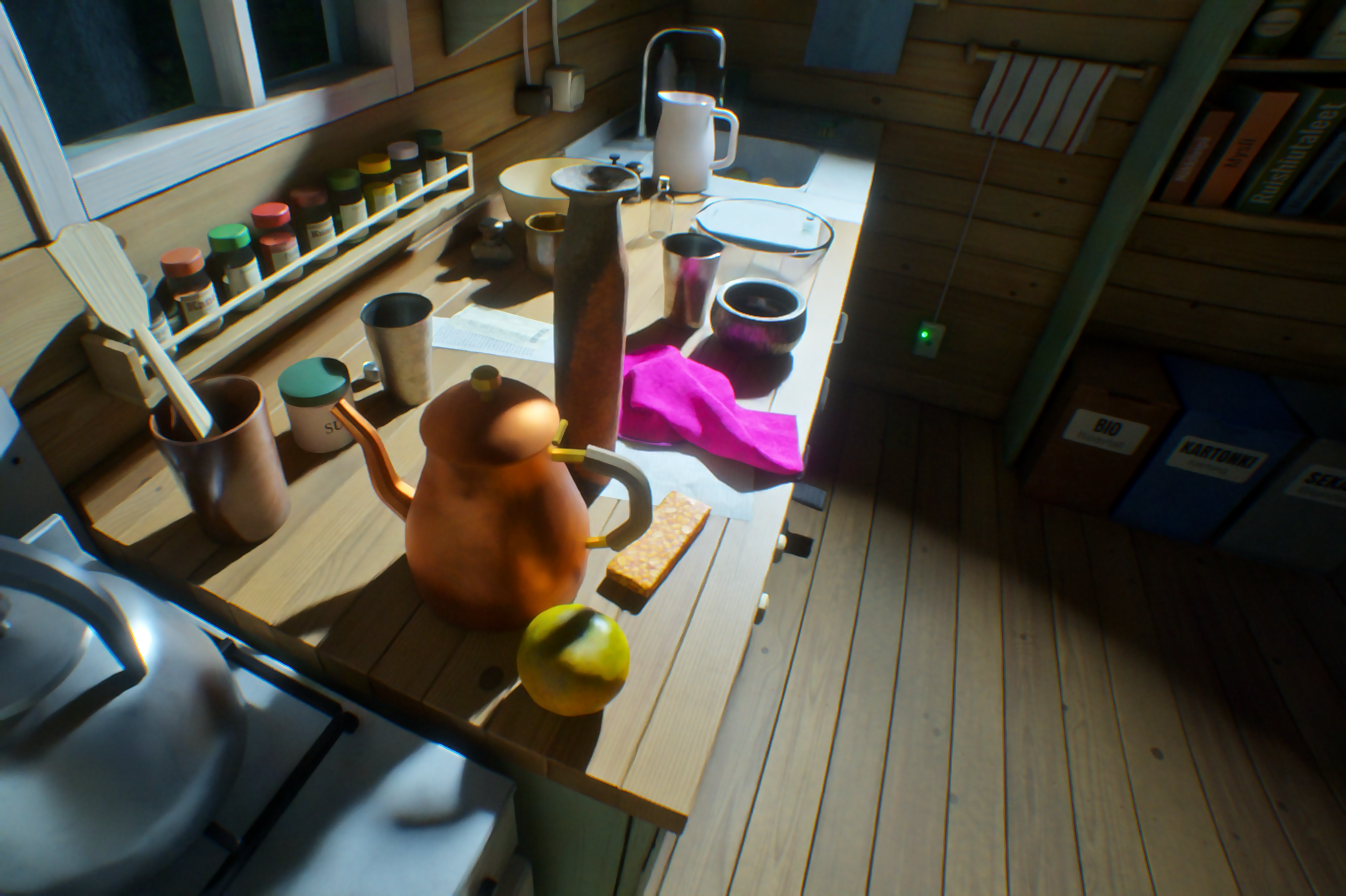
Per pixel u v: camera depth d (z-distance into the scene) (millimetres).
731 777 1301
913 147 1845
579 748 473
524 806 552
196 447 531
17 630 324
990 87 1605
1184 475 1665
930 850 1173
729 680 515
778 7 1789
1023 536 1790
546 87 1176
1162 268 1724
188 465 544
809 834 1207
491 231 1020
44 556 290
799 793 1270
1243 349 1743
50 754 303
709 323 933
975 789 1259
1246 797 1233
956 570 1703
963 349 2108
